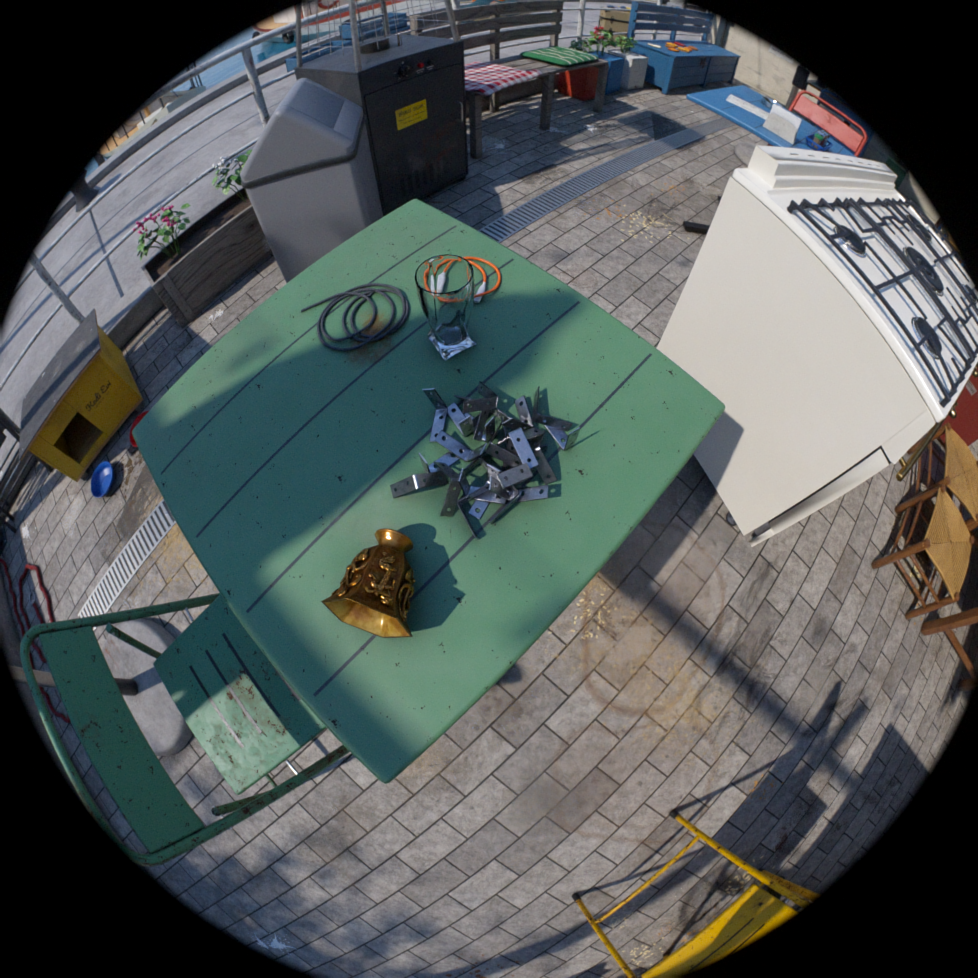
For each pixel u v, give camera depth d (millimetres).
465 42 1584
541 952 869
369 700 513
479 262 740
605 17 2721
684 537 1337
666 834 1025
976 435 1214
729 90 1222
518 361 669
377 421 635
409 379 658
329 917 898
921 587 1251
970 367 495
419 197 1802
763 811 1023
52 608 1193
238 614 542
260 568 564
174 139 1132
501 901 955
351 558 572
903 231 683
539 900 956
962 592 1226
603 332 690
